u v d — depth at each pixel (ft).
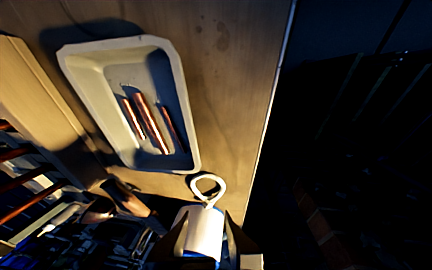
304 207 1.595
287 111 3.169
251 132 0.579
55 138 0.590
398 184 1.578
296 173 1.850
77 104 0.618
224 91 0.493
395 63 1.358
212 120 0.571
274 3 0.346
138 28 0.417
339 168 1.916
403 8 2.032
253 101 0.500
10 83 0.461
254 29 0.381
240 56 0.424
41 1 0.411
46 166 0.631
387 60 1.482
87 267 1.460
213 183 0.826
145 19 0.402
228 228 0.549
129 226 1.408
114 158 0.815
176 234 0.478
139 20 0.405
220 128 0.589
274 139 2.922
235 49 0.415
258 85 0.466
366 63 1.721
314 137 2.117
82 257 11.905
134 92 0.536
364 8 2.077
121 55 0.434
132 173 0.882
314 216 1.408
